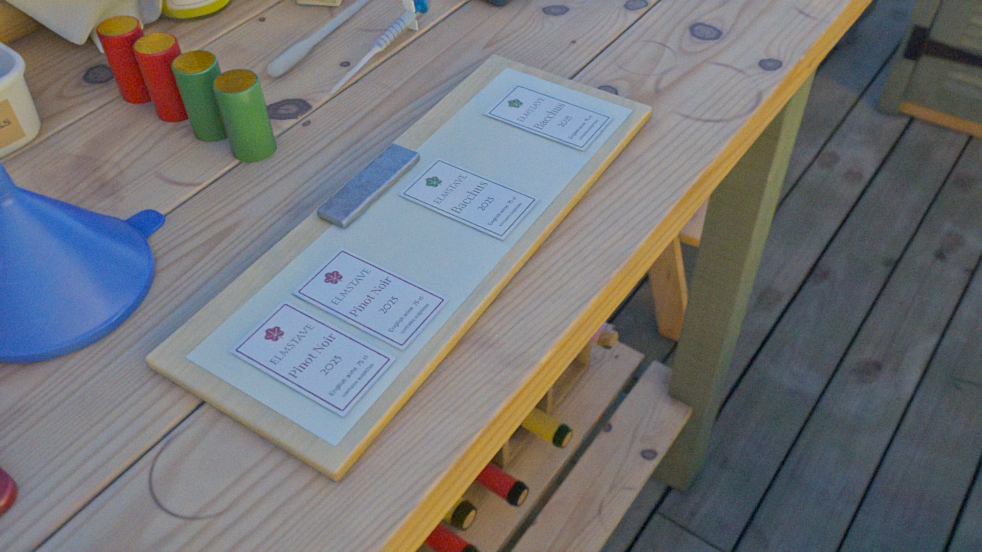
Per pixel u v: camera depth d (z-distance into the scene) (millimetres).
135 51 593
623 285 533
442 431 442
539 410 1145
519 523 1108
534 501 1123
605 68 662
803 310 1618
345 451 425
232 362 464
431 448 435
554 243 533
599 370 1261
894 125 1990
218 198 571
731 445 1424
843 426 1443
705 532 1321
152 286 517
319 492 420
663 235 559
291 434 432
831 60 2177
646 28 699
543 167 569
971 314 1601
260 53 689
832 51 2216
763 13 709
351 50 689
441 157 579
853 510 1340
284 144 608
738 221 954
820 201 1822
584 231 540
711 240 995
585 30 700
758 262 1042
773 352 1553
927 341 1561
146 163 598
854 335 1593
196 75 574
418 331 474
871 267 1689
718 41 683
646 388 1237
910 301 1626
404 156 570
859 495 1356
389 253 518
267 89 655
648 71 658
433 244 522
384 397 446
